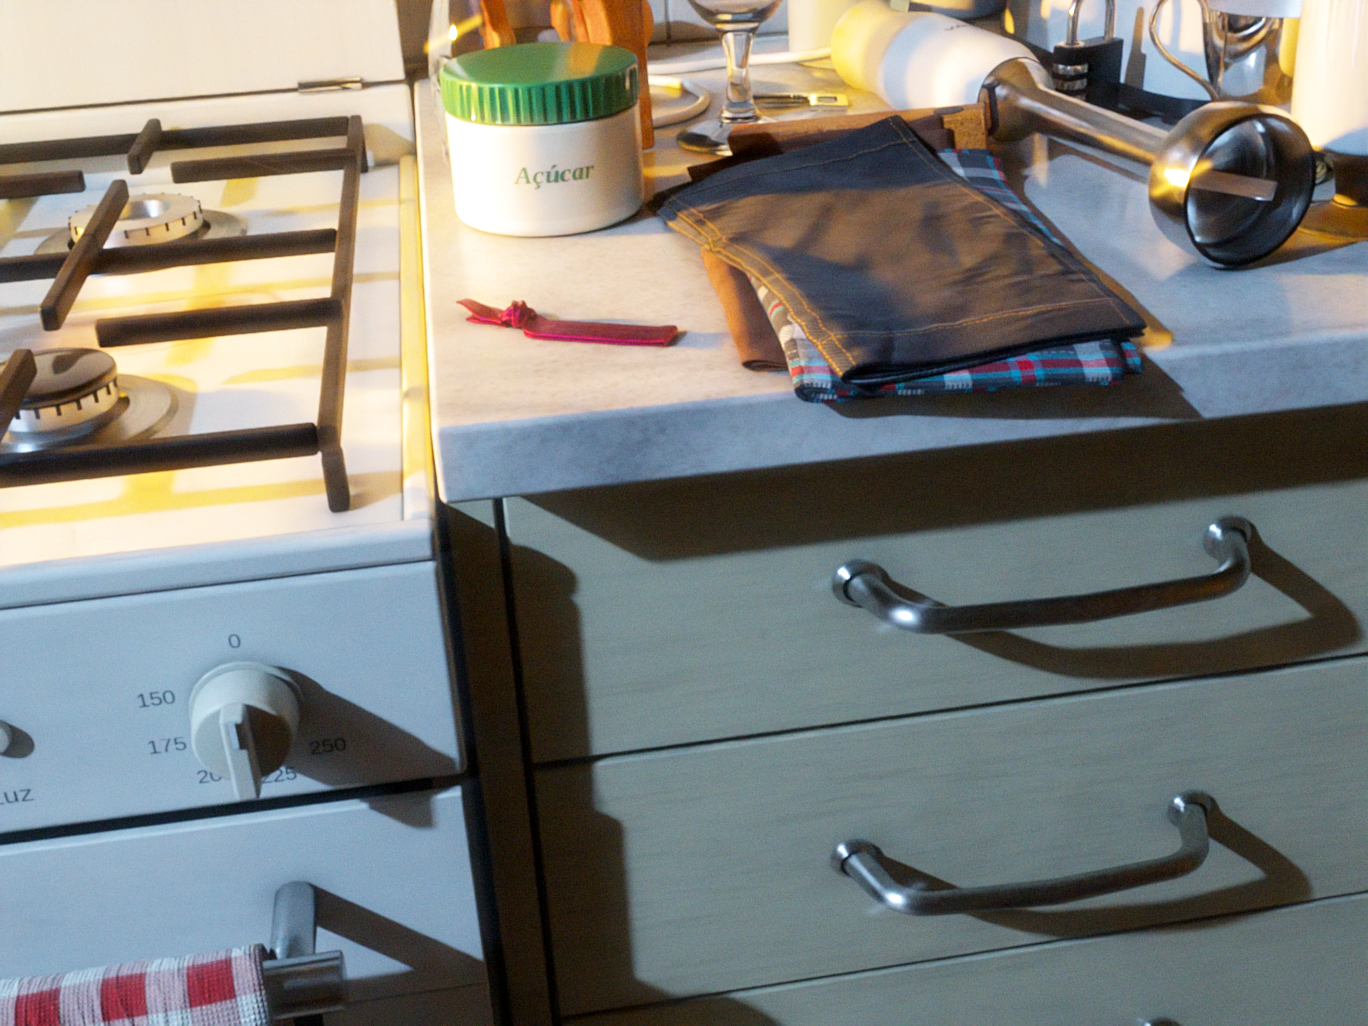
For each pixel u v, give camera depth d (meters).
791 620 0.640
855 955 0.732
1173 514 0.648
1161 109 0.842
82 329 0.776
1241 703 0.701
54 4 0.953
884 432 0.562
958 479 0.623
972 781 0.696
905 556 0.636
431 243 0.713
